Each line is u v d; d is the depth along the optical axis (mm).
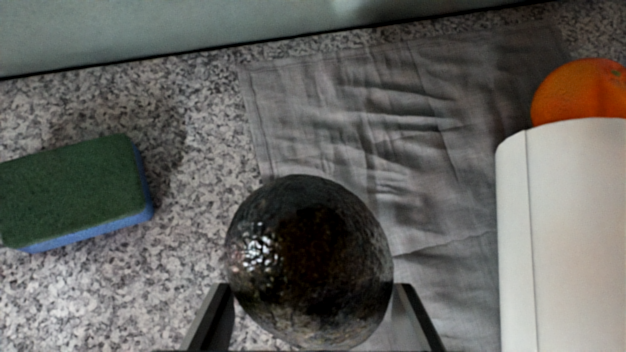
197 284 310
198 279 311
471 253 339
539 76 403
